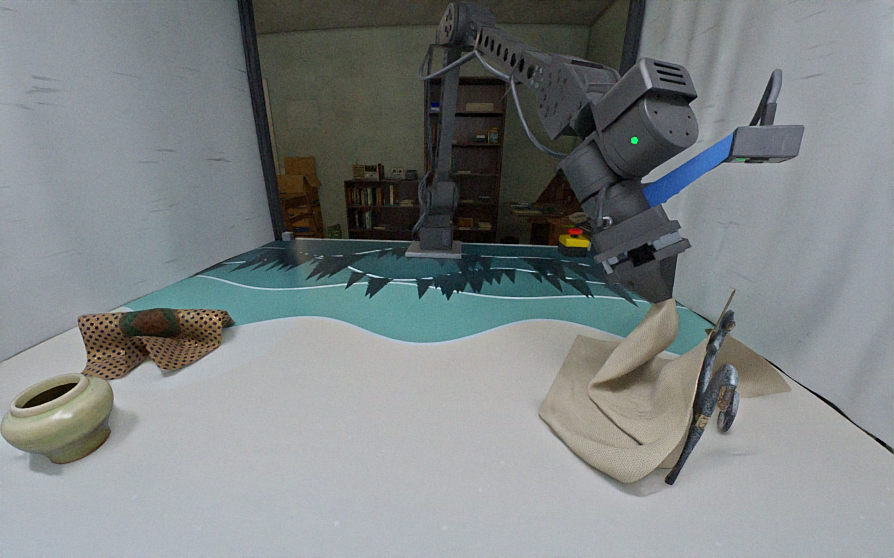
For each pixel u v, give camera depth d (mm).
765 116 206
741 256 458
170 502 223
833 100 318
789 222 379
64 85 432
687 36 576
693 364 276
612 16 2466
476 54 482
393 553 199
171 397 331
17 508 200
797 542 189
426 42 3083
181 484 237
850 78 295
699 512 219
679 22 594
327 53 3191
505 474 256
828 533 191
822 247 337
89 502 215
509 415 319
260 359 405
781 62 383
